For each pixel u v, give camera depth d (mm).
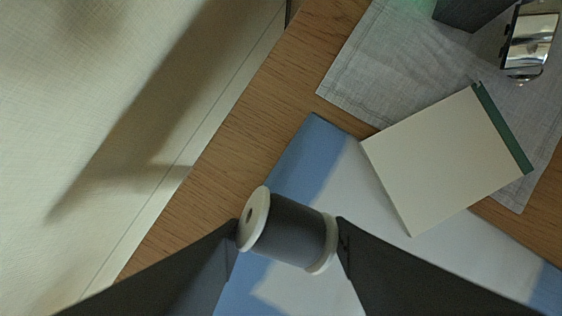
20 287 241
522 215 215
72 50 157
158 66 237
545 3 167
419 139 207
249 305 194
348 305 198
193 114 364
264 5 371
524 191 216
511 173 208
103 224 313
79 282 345
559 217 216
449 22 221
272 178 204
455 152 207
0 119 143
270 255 113
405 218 199
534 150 219
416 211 200
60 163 199
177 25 228
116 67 194
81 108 187
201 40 276
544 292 206
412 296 60
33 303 276
